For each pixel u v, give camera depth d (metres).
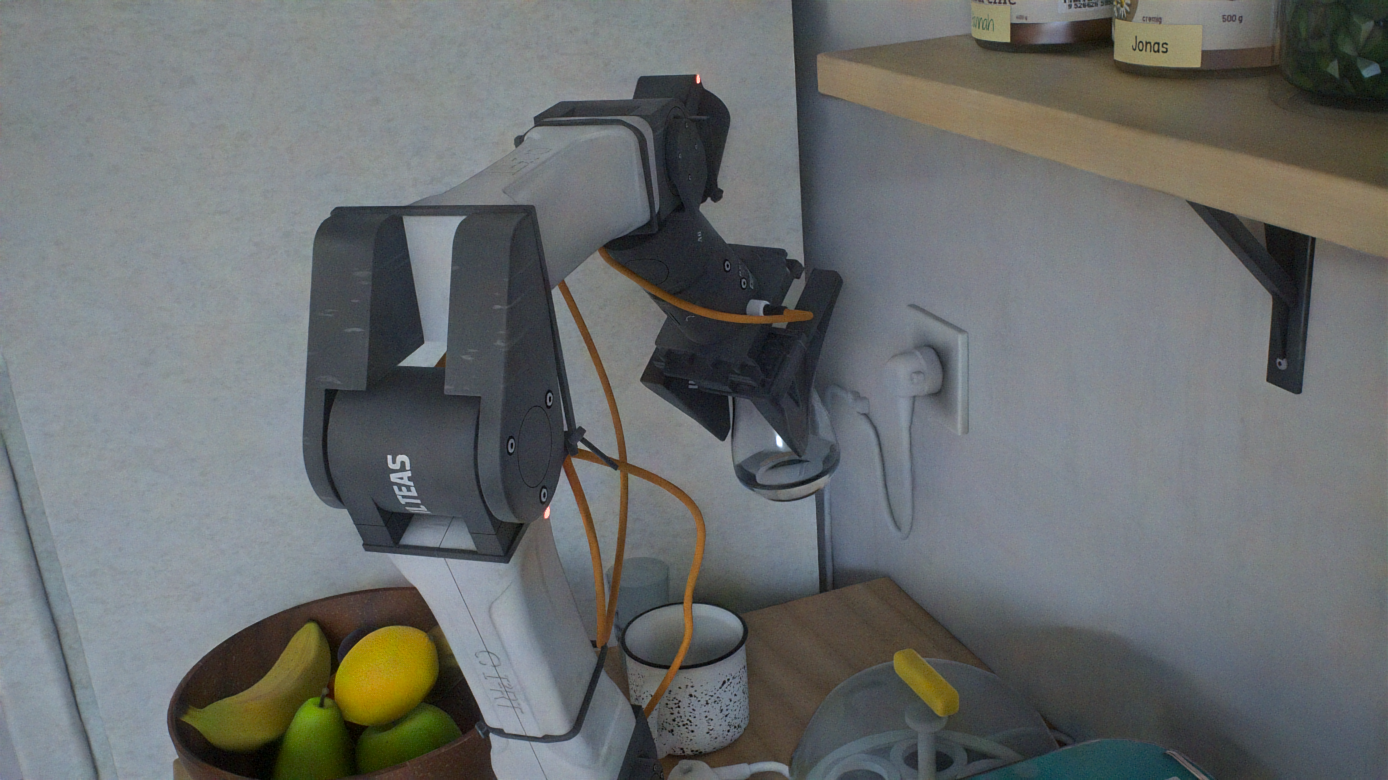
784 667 1.102
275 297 1.010
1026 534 0.997
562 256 0.651
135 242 0.965
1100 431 0.886
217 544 1.054
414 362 1.061
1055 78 0.582
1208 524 0.803
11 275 0.945
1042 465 0.959
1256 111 0.489
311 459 0.577
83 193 0.944
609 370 1.117
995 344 0.986
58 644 1.046
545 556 0.645
